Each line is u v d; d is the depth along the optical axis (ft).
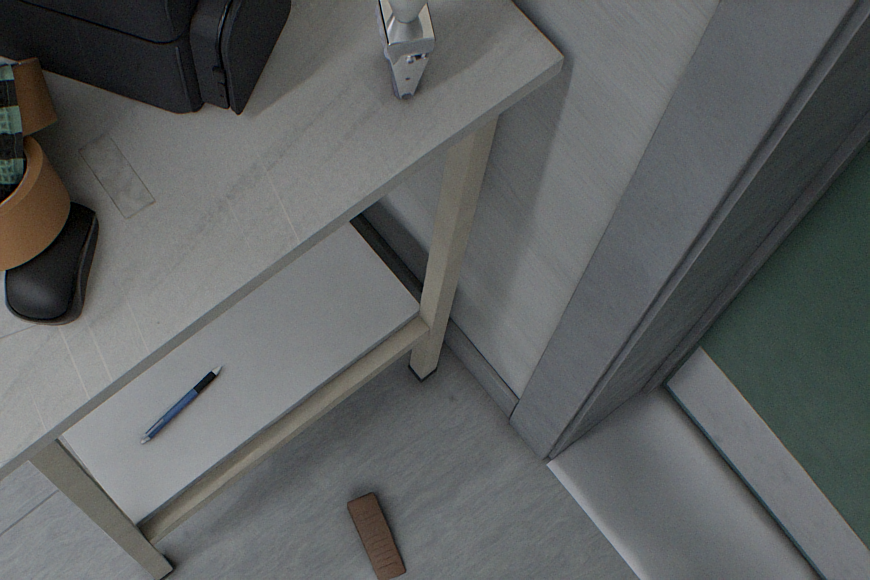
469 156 3.613
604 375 4.573
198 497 5.061
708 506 5.805
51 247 2.961
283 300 5.120
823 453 4.932
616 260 3.732
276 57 3.157
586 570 5.778
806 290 4.245
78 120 3.132
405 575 5.776
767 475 5.523
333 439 5.870
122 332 3.047
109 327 3.049
